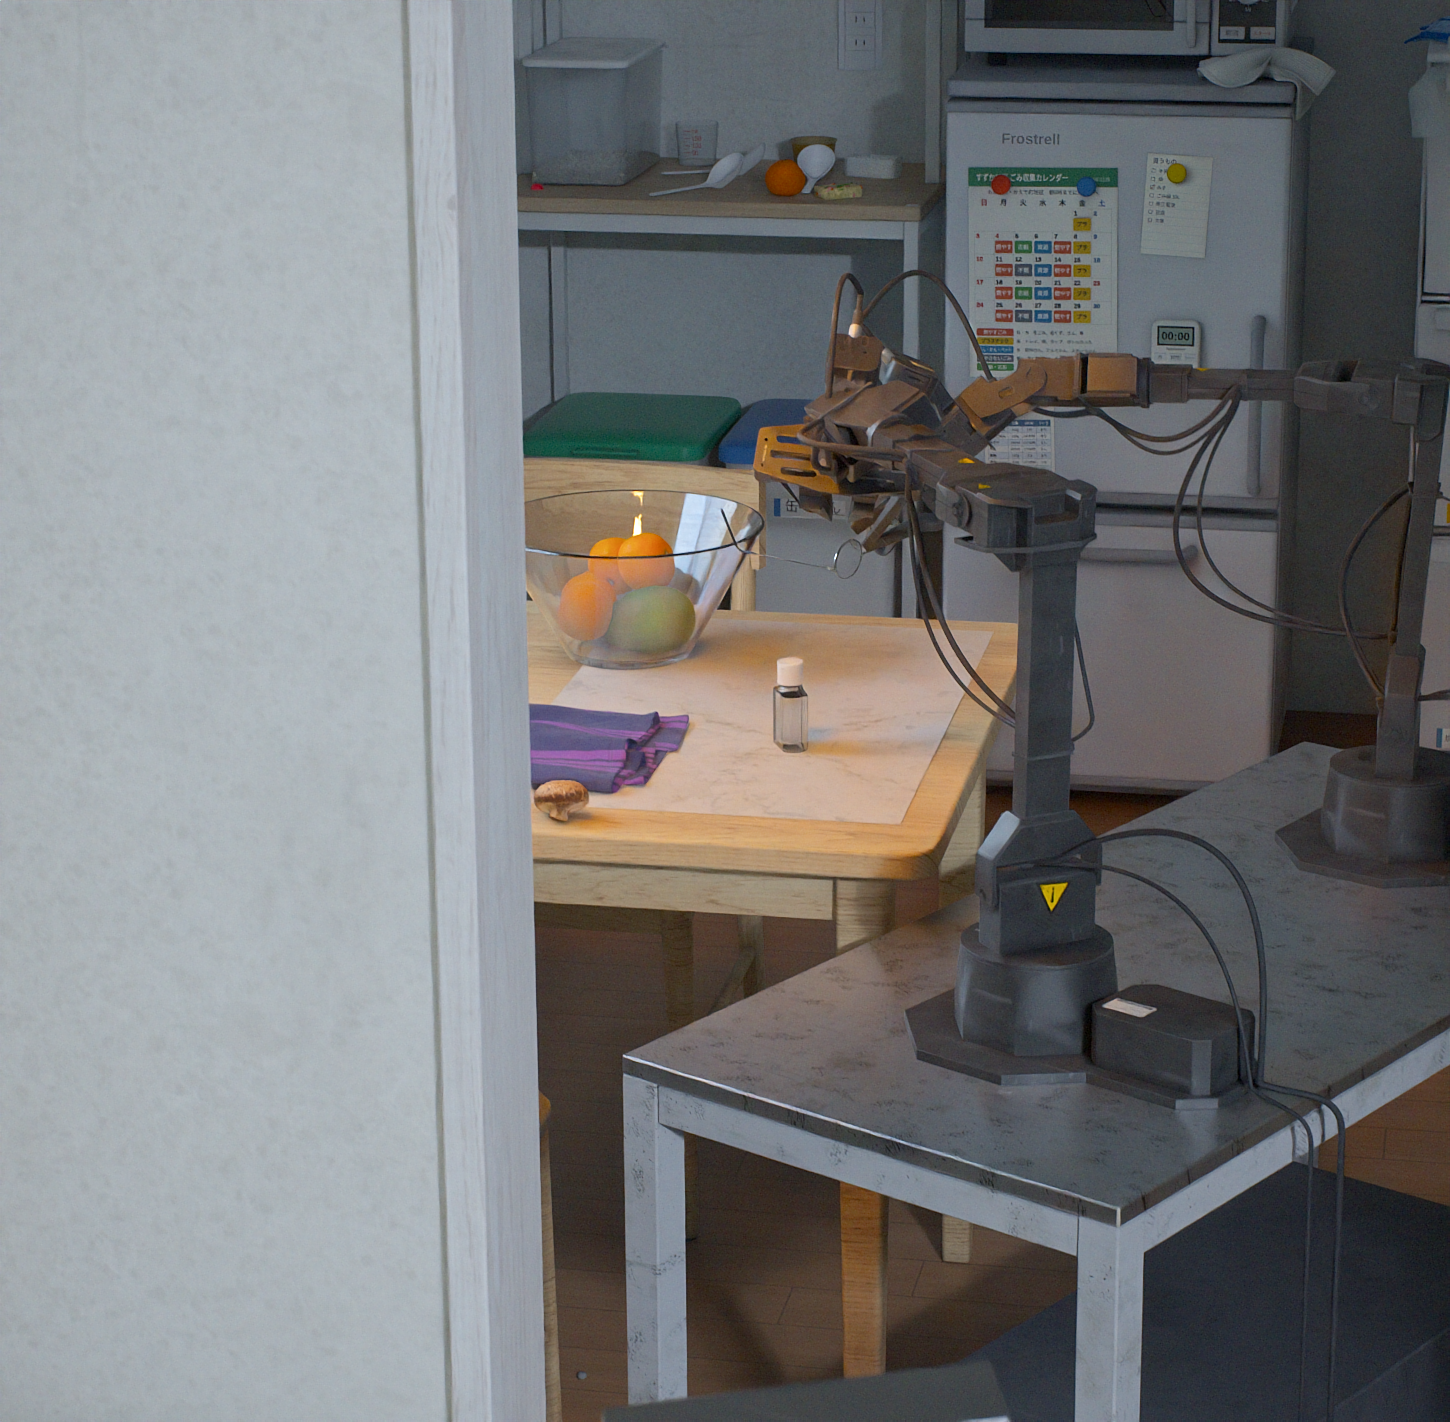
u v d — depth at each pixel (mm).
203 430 1894
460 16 1817
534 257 6123
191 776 1949
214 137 1850
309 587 1906
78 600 1934
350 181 1842
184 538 1912
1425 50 5751
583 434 5811
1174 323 5327
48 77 1858
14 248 1887
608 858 3355
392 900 1946
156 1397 2057
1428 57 5413
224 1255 2024
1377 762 3442
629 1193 3077
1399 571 3487
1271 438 5361
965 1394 1173
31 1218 2041
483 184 1873
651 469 4413
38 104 1863
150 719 1944
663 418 5898
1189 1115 2919
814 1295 4065
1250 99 5232
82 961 1991
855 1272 3471
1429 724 5674
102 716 1949
